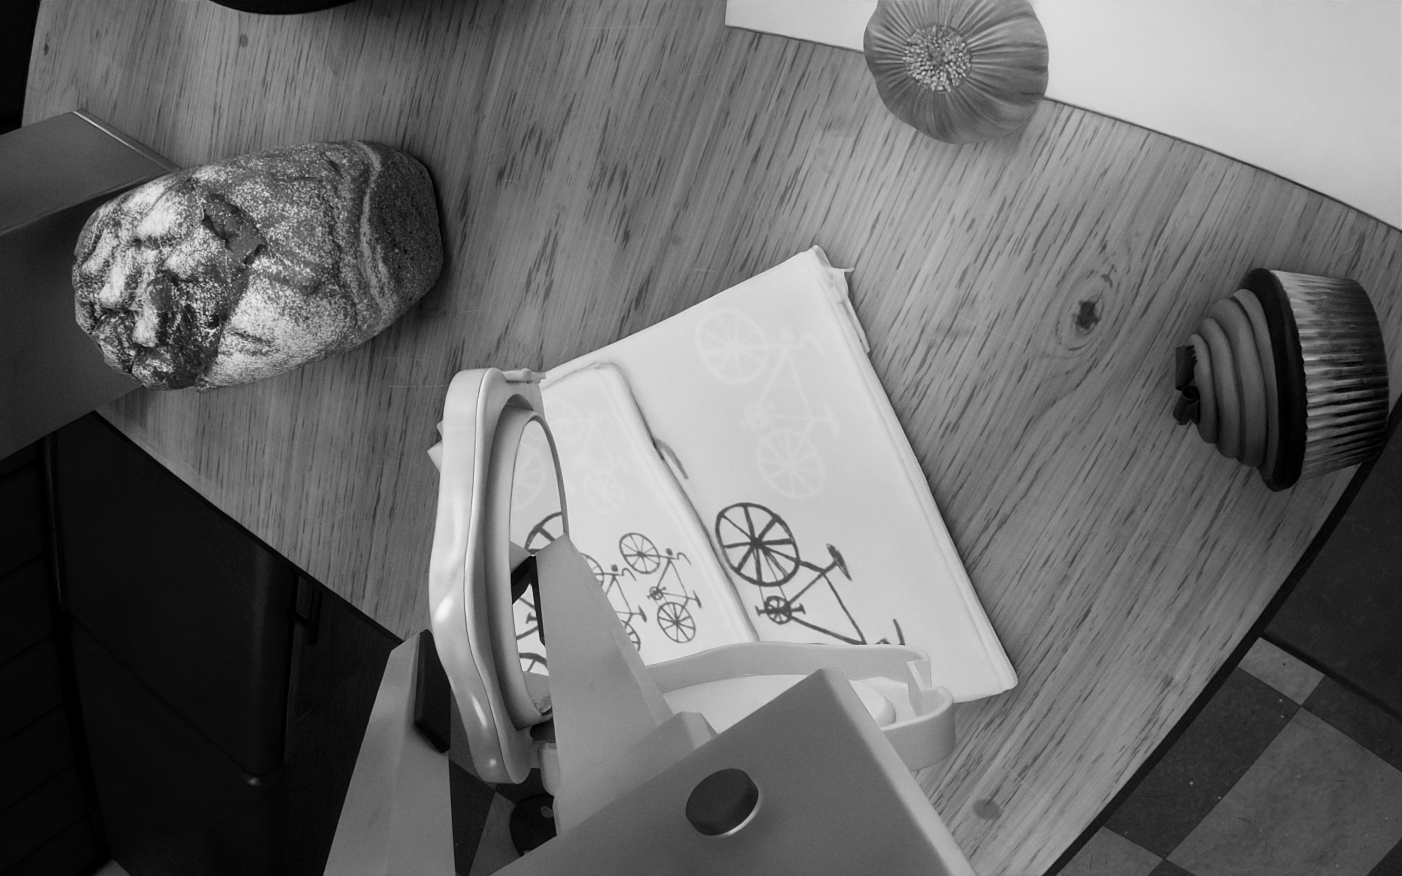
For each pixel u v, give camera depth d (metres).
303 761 1.473
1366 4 0.236
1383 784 1.070
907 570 0.385
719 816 0.082
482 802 1.834
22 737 1.401
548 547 0.190
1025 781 0.412
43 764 1.471
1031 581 0.376
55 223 0.419
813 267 0.351
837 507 0.387
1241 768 1.163
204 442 0.557
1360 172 0.263
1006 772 0.414
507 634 0.171
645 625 0.448
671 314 0.397
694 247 0.381
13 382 0.444
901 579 0.388
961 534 0.381
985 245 0.335
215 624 1.159
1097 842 1.302
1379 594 0.571
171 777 1.407
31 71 0.514
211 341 0.372
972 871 0.067
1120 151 0.302
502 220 0.412
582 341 0.419
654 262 0.391
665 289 0.394
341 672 1.450
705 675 0.233
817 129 0.343
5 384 0.439
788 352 0.369
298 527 0.547
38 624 1.334
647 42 0.355
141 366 0.393
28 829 1.491
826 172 0.348
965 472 0.371
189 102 0.462
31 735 1.418
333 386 0.492
